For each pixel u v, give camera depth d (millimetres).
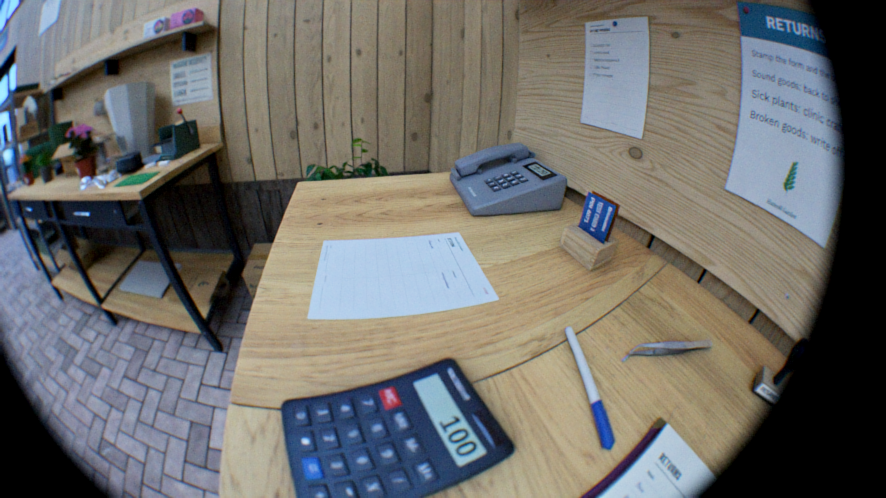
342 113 1309
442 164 1302
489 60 787
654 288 202
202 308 874
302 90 1223
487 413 114
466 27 906
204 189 1232
